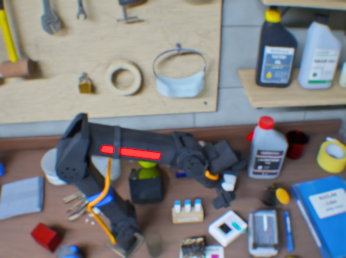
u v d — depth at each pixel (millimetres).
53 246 797
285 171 1018
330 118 1143
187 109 1061
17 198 936
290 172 1013
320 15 754
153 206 932
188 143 637
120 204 699
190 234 848
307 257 757
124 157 591
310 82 864
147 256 796
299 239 806
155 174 936
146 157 606
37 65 920
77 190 988
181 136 650
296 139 1087
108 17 837
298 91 871
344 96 846
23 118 1052
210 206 923
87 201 905
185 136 653
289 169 1024
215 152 660
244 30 900
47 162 996
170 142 621
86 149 535
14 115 1041
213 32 882
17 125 1097
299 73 896
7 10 794
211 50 920
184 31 877
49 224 880
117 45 896
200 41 899
